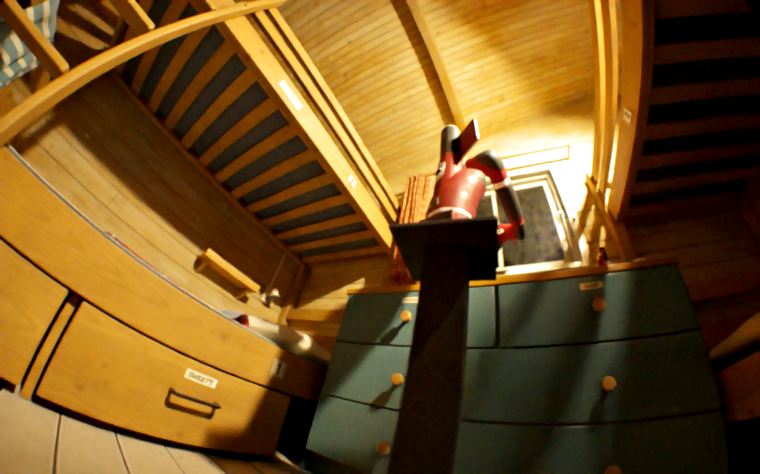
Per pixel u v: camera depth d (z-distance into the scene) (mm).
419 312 490
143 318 461
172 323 523
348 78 1753
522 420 520
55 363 273
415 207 1677
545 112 1890
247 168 1375
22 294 239
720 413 238
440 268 535
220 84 949
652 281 511
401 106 1931
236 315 859
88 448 239
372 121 2026
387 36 1523
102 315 381
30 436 153
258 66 835
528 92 1776
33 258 265
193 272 1351
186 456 449
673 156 654
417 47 1580
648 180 800
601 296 585
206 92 989
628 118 667
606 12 524
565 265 1084
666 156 670
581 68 1545
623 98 658
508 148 1878
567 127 1676
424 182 1934
